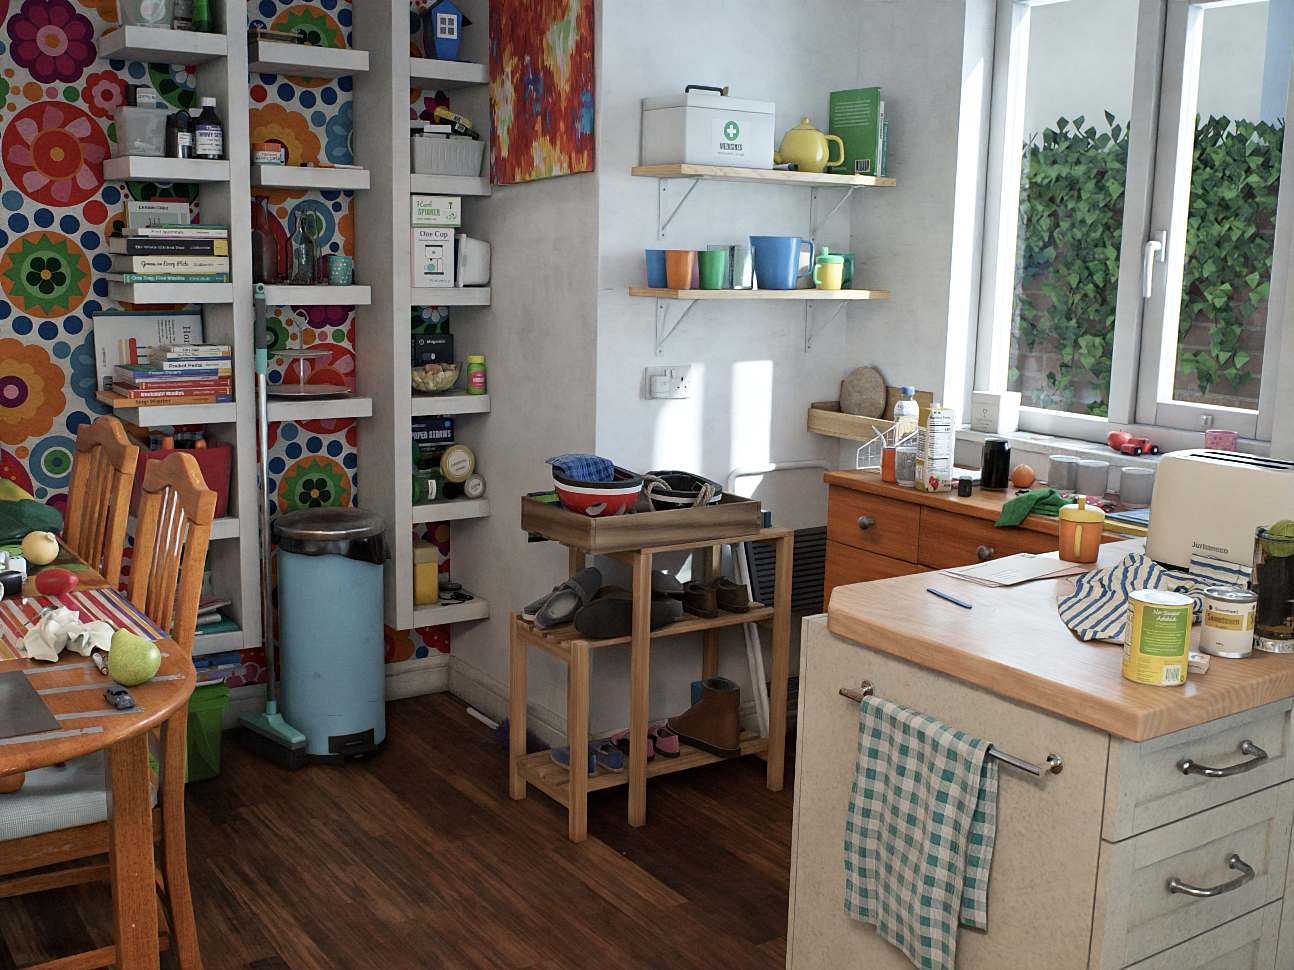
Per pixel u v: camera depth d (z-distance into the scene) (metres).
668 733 3.659
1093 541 2.280
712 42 3.544
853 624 1.935
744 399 3.789
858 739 1.911
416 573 4.007
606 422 3.546
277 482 3.955
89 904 2.898
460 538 4.237
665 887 3.053
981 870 1.766
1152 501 2.253
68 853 2.300
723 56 3.570
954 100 3.542
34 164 3.457
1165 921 1.716
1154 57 3.167
